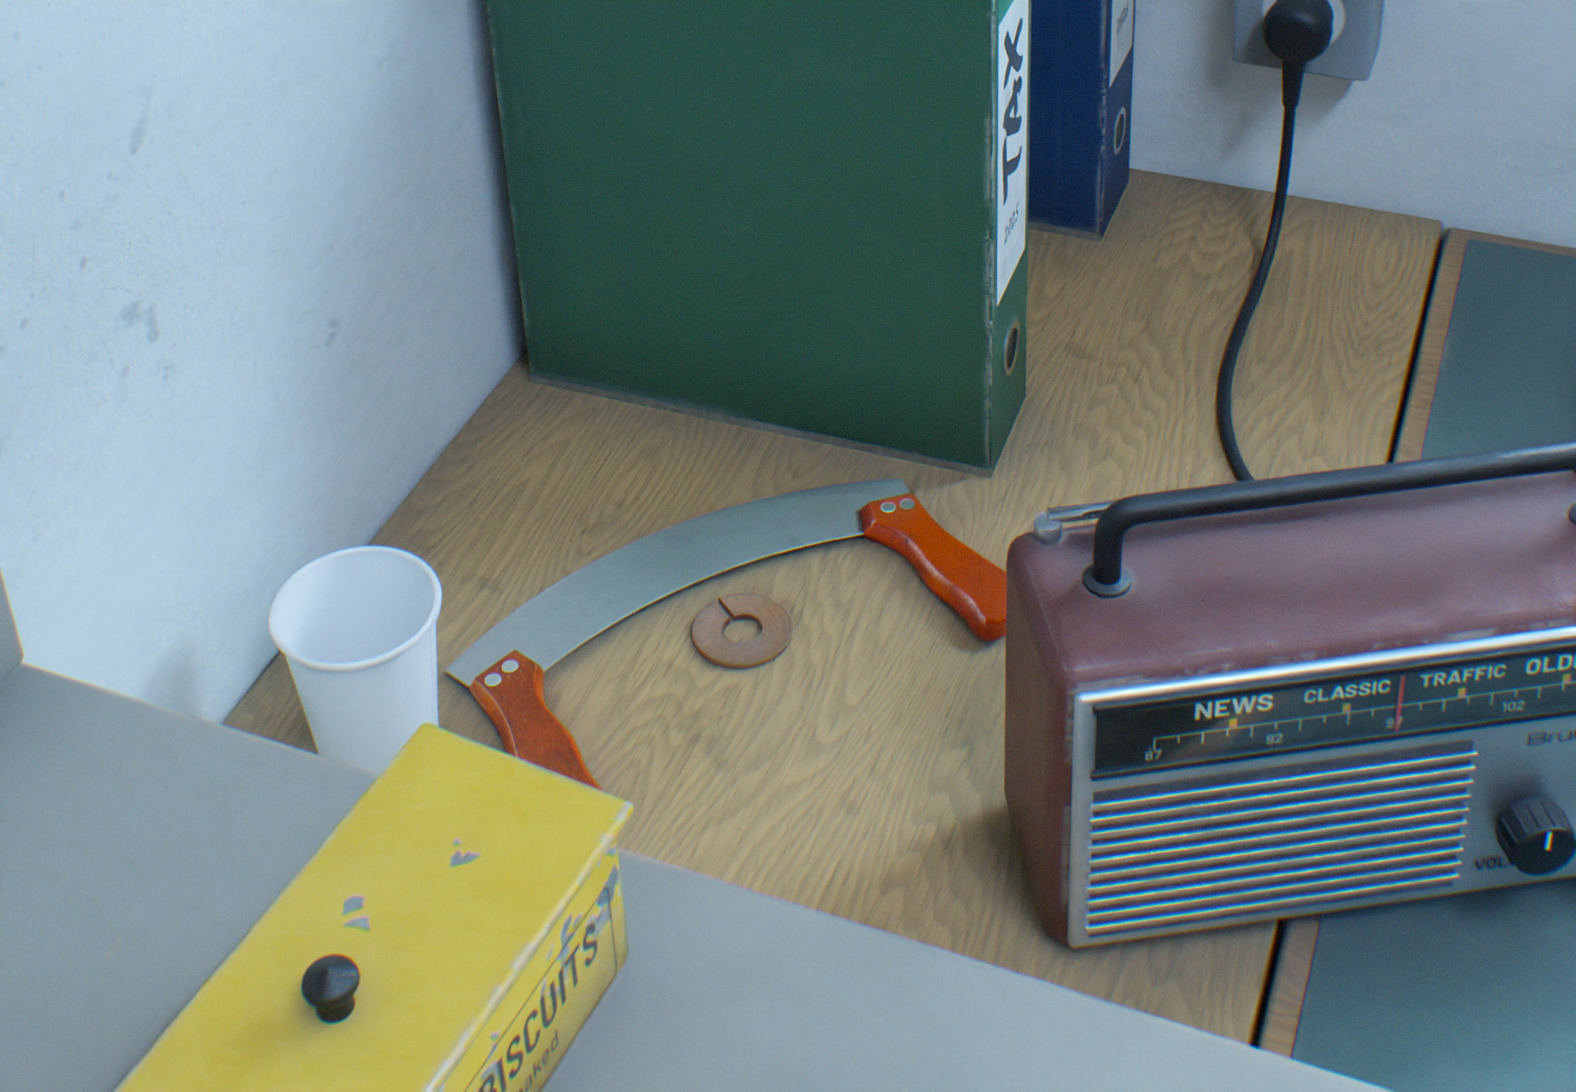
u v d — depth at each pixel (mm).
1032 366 1289
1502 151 1370
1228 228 1407
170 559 1016
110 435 959
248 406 1059
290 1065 638
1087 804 875
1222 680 854
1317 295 1337
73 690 875
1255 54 1351
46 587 932
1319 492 879
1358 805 895
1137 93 1455
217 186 1009
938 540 1139
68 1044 730
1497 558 894
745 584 1138
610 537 1175
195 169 991
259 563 1088
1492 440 1209
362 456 1169
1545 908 936
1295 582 887
